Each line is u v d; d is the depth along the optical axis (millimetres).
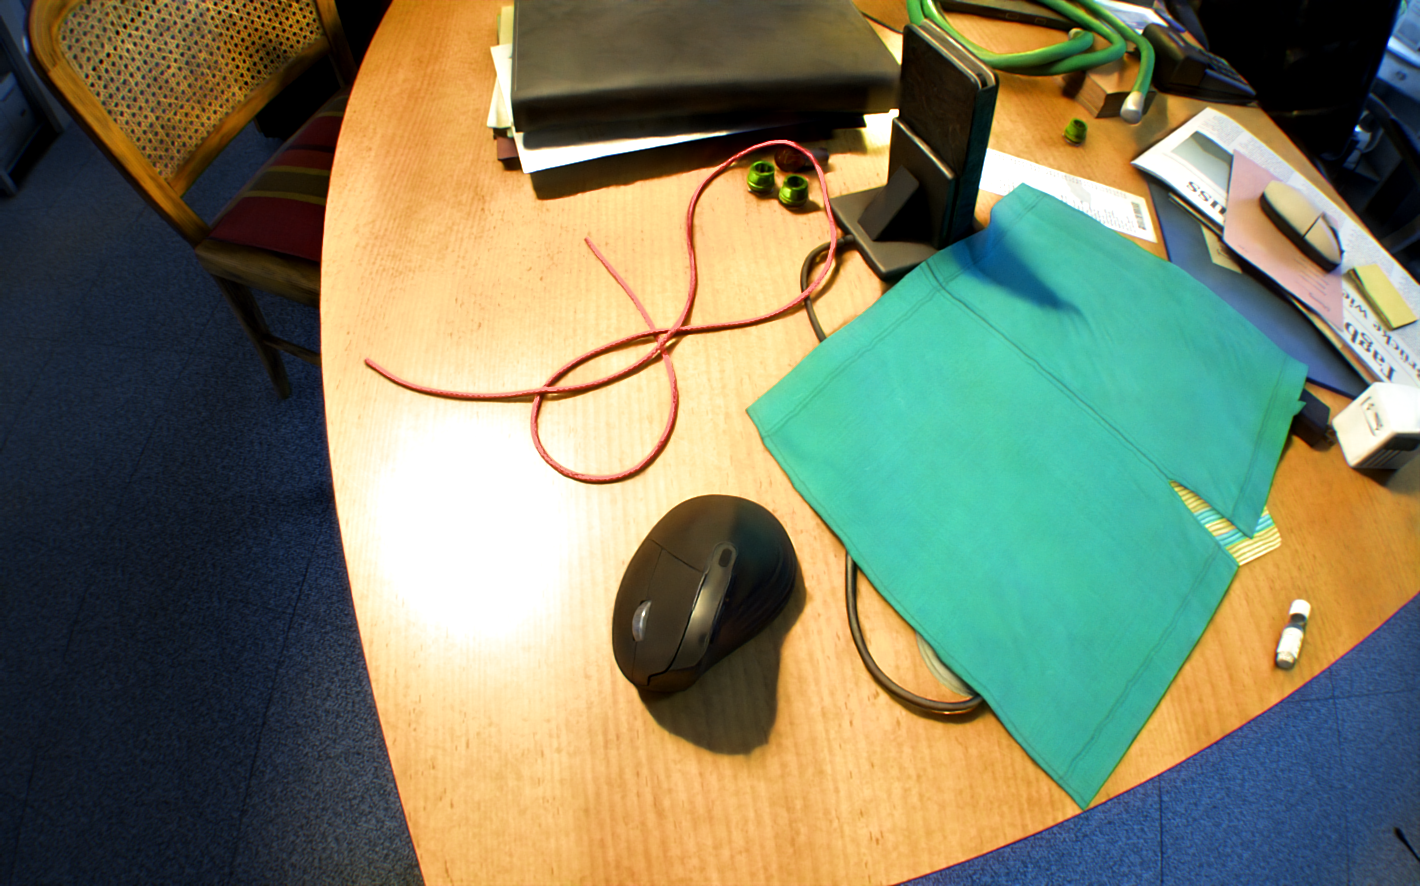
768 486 409
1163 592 375
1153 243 542
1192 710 341
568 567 380
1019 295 490
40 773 869
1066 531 395
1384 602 373
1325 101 1080
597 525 393
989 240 502
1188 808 945
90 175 1695
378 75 624
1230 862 889
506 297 474
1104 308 490
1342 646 357
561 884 296
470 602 367
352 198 526
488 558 380
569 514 395
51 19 563
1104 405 443
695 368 449
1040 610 369
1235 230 531
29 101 1698
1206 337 477
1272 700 341
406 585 369
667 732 337
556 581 375
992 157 582
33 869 777
